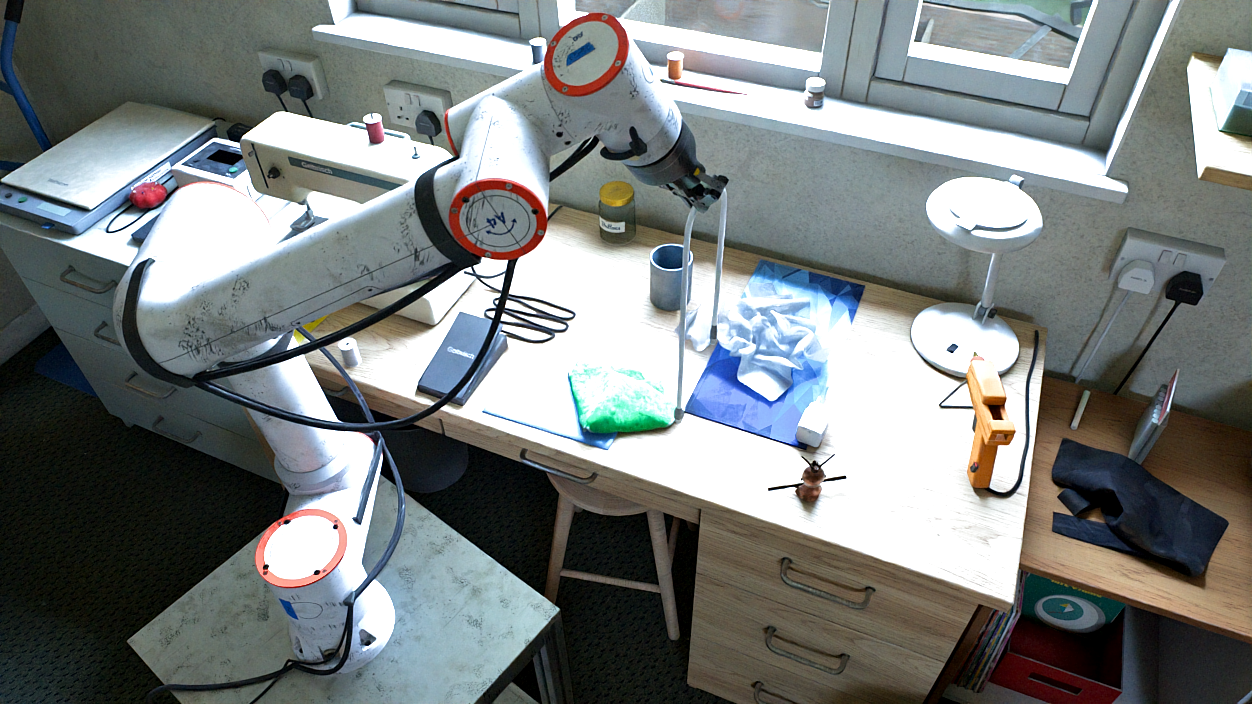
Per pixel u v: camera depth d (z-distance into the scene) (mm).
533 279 1601
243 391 1021
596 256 1647
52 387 2439
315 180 1429
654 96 766
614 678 1808
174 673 1184
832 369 1421
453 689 1166
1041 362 1428
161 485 2184
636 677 1809
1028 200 1165
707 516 1311
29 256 1836
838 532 1198
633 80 729
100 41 2102
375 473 1216
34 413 2367
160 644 1216
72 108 2344
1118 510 1341
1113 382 1568
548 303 1546
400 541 1337
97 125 1956
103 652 1858
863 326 1497
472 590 1274
